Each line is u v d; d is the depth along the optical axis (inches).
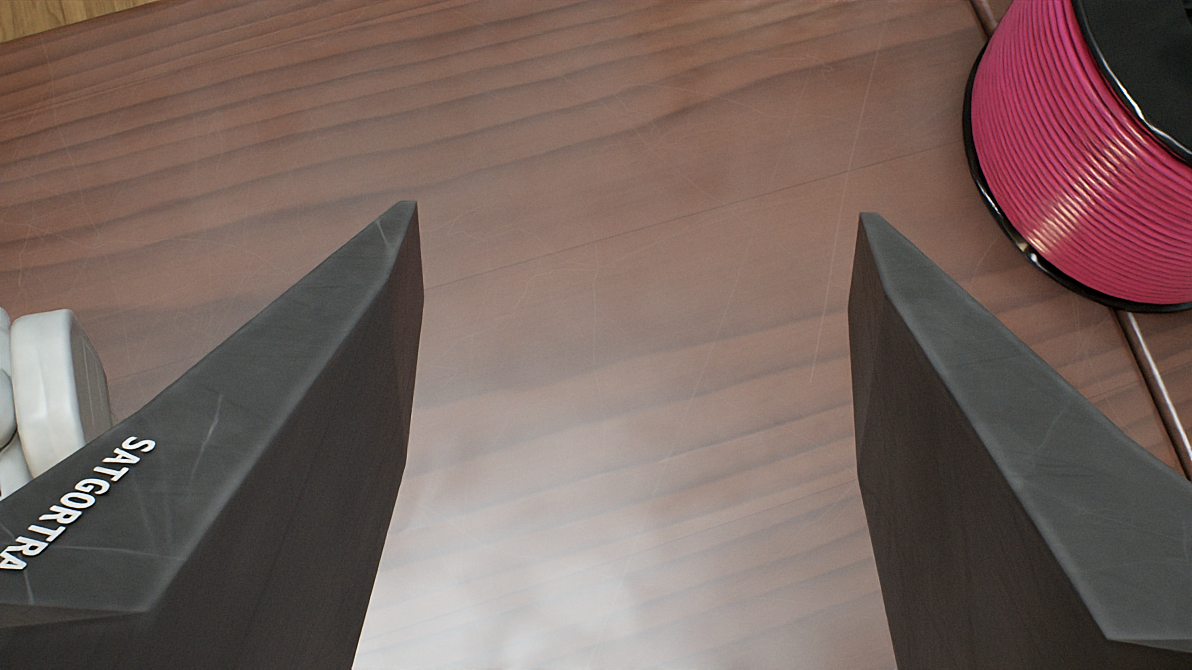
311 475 3.87
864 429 4.65
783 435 14.96
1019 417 3.69
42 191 14.88
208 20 15.74
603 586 14.25
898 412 4.27
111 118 15.23
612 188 15.63
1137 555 3.16
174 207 14.99
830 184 15.94
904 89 16.45
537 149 15.67
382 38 15.90
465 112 15.72
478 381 14.77
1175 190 13.47
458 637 13.93
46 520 3.22
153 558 3.10
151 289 14.68
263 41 15.73
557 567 14.26
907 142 16.23
